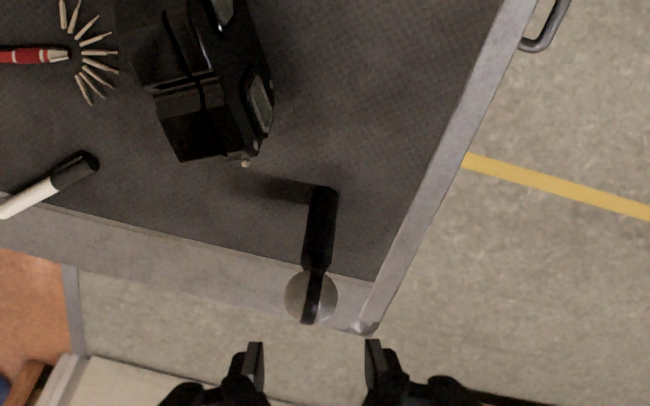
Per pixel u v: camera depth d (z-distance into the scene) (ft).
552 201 3.832
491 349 4.998
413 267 4.406
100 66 1.254
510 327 4.768
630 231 3.925
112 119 1.364
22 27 1.218
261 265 1.645
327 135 1.328
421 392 0.693
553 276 4.309
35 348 5.916
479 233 4.100
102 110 1.349
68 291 5.120
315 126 1.315
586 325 4.656
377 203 1.447
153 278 1.742
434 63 1.178
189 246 1.627
